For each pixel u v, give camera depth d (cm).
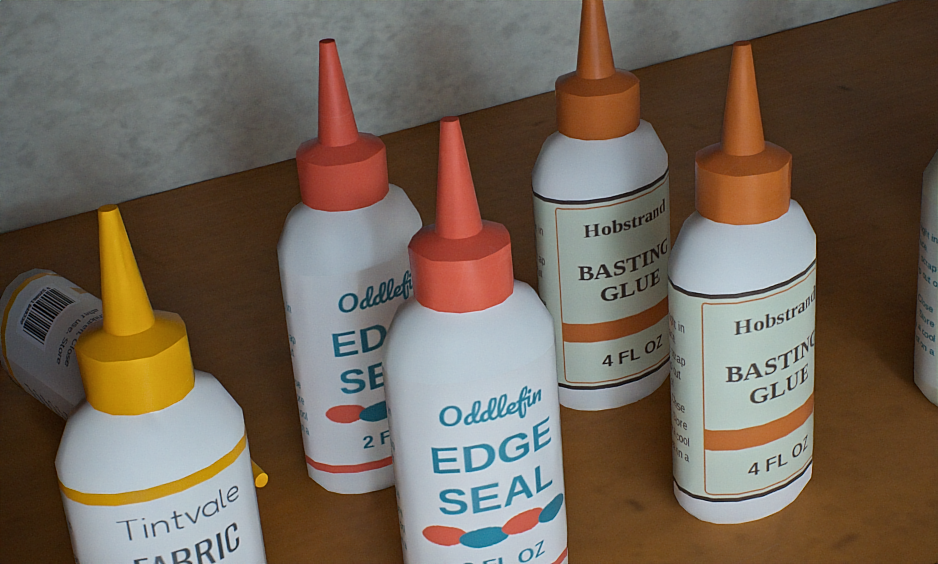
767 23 86.0
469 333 41.9
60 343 53.6
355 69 76.4
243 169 75.6
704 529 48.6
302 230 48.1
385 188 48.6
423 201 70.9
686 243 45.6
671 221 67.2
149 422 38.9
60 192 72.1
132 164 73.1
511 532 44.4
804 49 83.7
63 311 54.3
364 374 49.7
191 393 39.6
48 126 70.8
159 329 38.8
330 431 50.4
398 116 78.3
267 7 73.3
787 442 48.0
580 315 53.1
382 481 51.4
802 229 46.1
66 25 69.6
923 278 52.1
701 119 76.6
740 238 45.0
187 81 72.9
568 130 51.4
